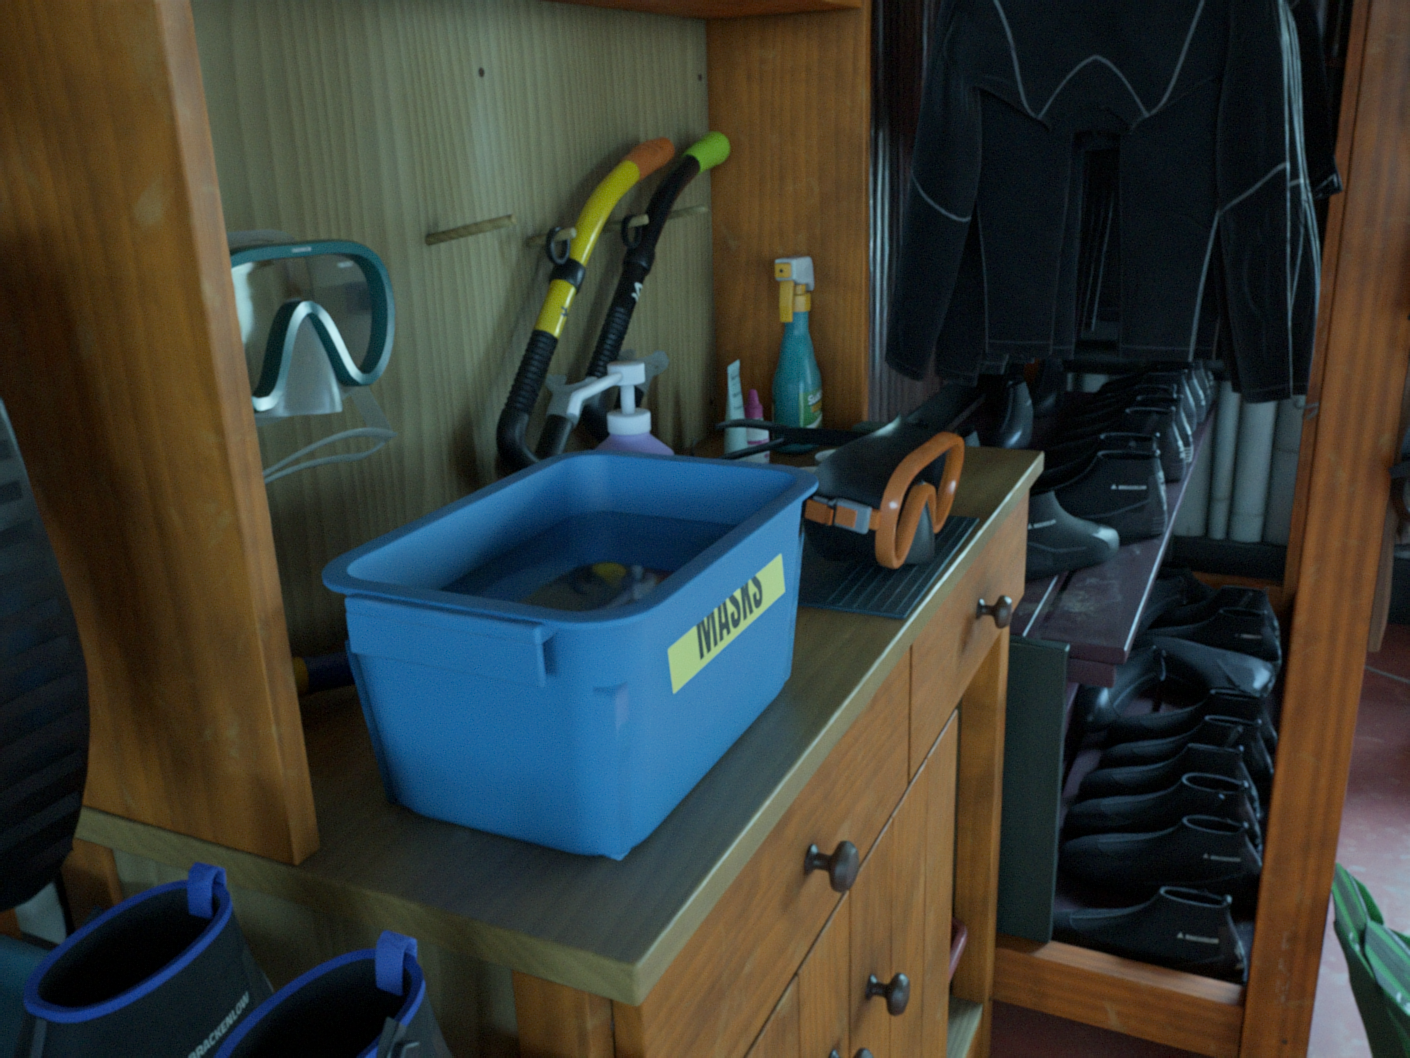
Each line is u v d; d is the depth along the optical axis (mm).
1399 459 1279
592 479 896
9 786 532
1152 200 1490
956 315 1742
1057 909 1862
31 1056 470
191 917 553
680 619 665
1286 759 1421
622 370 929
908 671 1018
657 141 1264
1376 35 1177
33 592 533
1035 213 1551
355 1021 504
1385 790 2309
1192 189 1473
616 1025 630
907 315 1634
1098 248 2058
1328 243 2605
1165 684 2537
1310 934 1471
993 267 1598
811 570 1067
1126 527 1919
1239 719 2147
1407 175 1200
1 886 533
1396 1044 1439
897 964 1089
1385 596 1325
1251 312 1418
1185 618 2725
